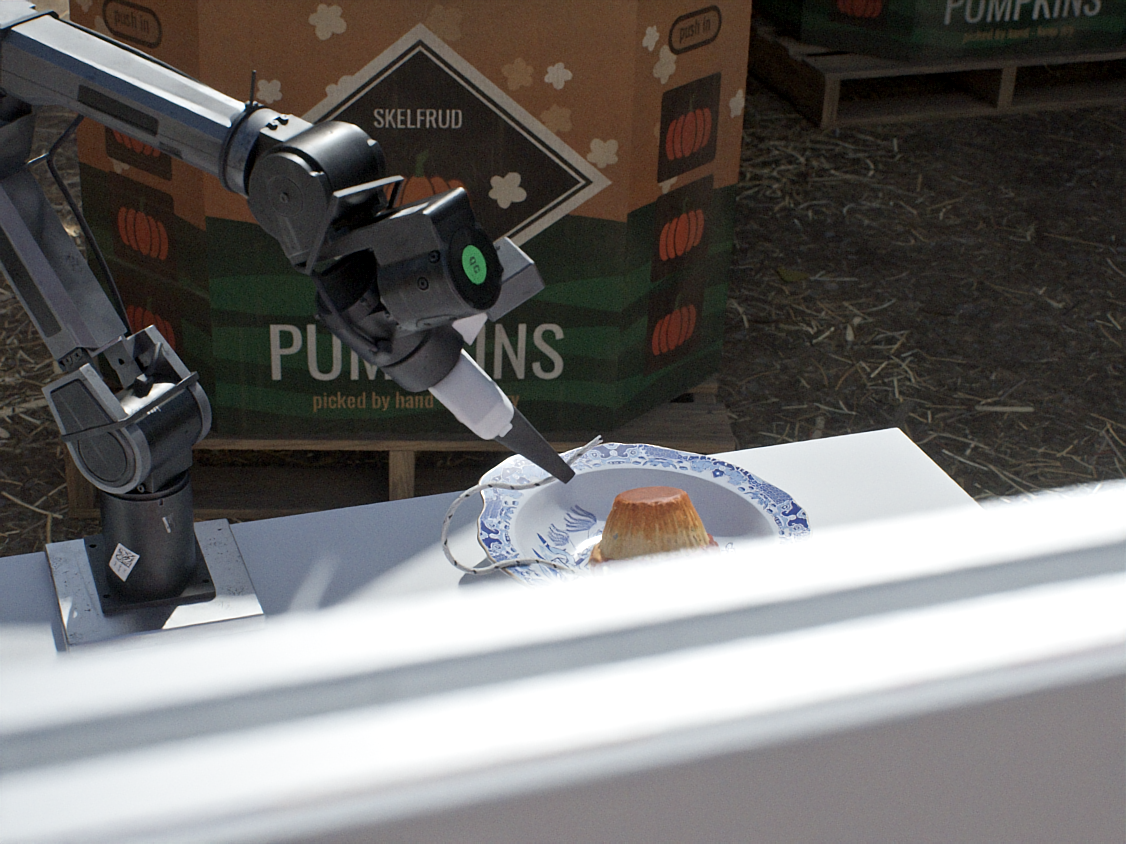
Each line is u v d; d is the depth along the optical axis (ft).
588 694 0.873
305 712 0.883
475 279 3.790
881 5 15.385
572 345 9.523
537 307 9.404
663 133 9.231
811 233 13.442
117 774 0.809
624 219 9.225
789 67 15.751
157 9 8.747
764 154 14.803
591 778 0.825
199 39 8.628
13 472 10.090
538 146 9.009
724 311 10.239
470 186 9.070
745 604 0.948
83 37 4.040
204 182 8.936
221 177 3.875
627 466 4.938
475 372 4.035
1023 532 1.015
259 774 0.813
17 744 0.837
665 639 0.937
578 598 0.941
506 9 8.696
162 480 4.386
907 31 15.382
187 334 9.442
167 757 0.820
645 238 9.407
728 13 9.336
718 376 11.423
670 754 0.838
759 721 0.860
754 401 11.159
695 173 9.563
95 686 0.862
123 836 0.780
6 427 10.512
